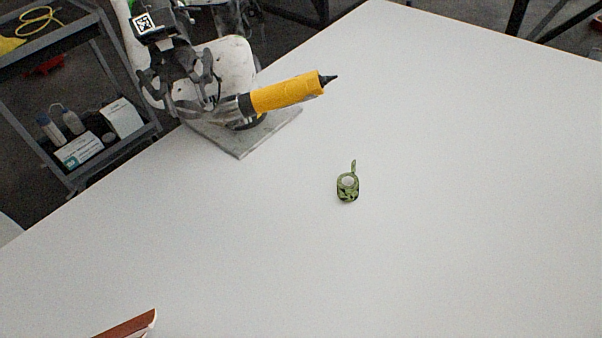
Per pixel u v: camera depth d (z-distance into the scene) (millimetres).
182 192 1008
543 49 1282
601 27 2149
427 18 1490
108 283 849
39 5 1832
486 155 992
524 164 959
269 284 811
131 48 948
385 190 948
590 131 1012
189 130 1175
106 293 833
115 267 875
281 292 797
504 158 979
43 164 2203
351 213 912
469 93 1164
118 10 967
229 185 1009
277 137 1114
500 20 2932
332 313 757
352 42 1423
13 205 2123
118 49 1805
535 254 796
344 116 1148
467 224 861
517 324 707
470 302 744
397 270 804
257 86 1085
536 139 1012
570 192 890
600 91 1115
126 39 957
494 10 3043
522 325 705
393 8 1570
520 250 806
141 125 2129
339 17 2567
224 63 969
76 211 1000
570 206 865
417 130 1078
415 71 1265
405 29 1450
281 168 1031
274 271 830
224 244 889
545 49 1281
